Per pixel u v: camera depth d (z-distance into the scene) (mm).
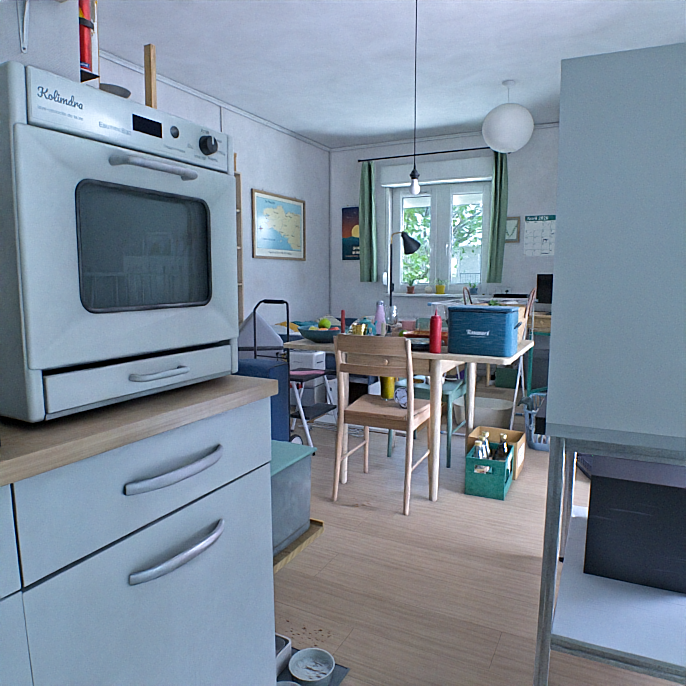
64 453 627
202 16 3099
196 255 1018
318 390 4294
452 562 2030
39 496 619
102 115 721
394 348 2377
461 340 2455
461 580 1907
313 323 5955
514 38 3380
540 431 1278
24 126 622
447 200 5944
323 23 3202
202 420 867
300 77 4098
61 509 646
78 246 698
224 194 952
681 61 1015
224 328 975
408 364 2382
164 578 809
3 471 562
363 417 2555
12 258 640
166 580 813
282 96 4539
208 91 4400
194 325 905
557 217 1152
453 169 5673
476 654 1521
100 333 738
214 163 929
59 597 648
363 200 6073
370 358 2665
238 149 4940
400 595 1817
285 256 5735
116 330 762
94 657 698
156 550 791
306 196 6051
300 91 4415
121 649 739
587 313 1147
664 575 1439
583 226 1131
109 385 762
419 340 2681
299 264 6008
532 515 2432
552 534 1255
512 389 5188
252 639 1027
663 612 1344
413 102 4691
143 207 1069
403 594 1823
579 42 3414
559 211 1149
